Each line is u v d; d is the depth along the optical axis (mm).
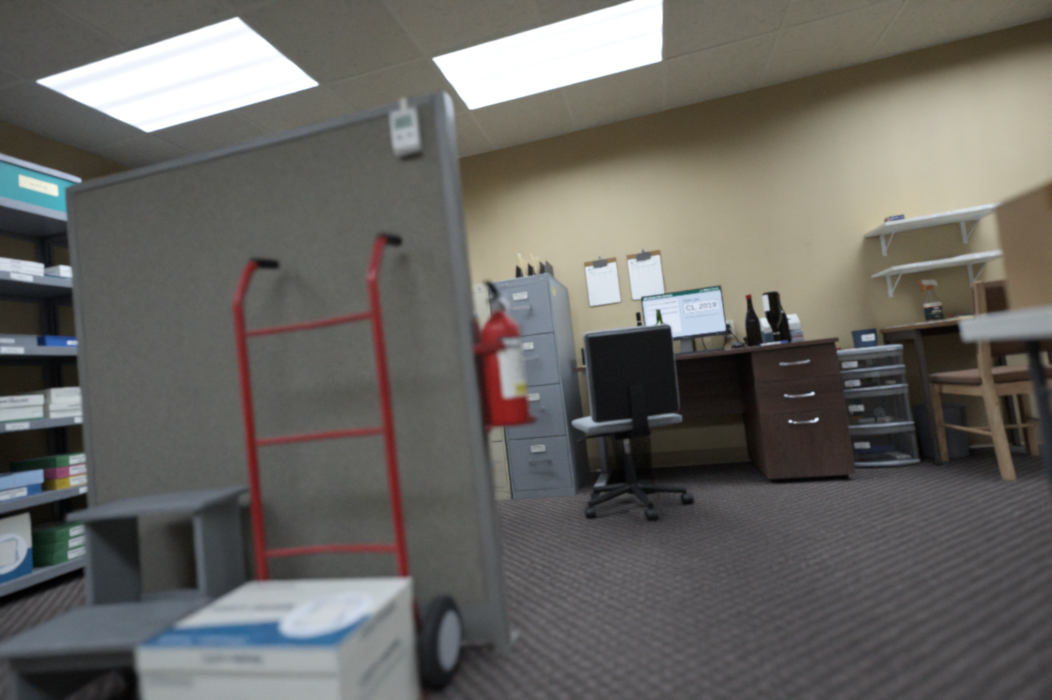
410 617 1222
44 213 2601
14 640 1251
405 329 1481
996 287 2430
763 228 3443
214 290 1646
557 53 2830
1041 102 3092
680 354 3046
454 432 1438
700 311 3322
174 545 1662
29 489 2431
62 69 2534
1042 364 1183
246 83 2786
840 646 1255
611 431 2472
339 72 2784
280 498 1571
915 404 3210
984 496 2226
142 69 2592
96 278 1765
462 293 1438
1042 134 3087
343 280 1534
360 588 1216
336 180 1547
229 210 1639
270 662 983
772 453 2782
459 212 1465
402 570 1248
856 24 2915
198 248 1665
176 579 1657
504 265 3880
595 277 3700
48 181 2711
